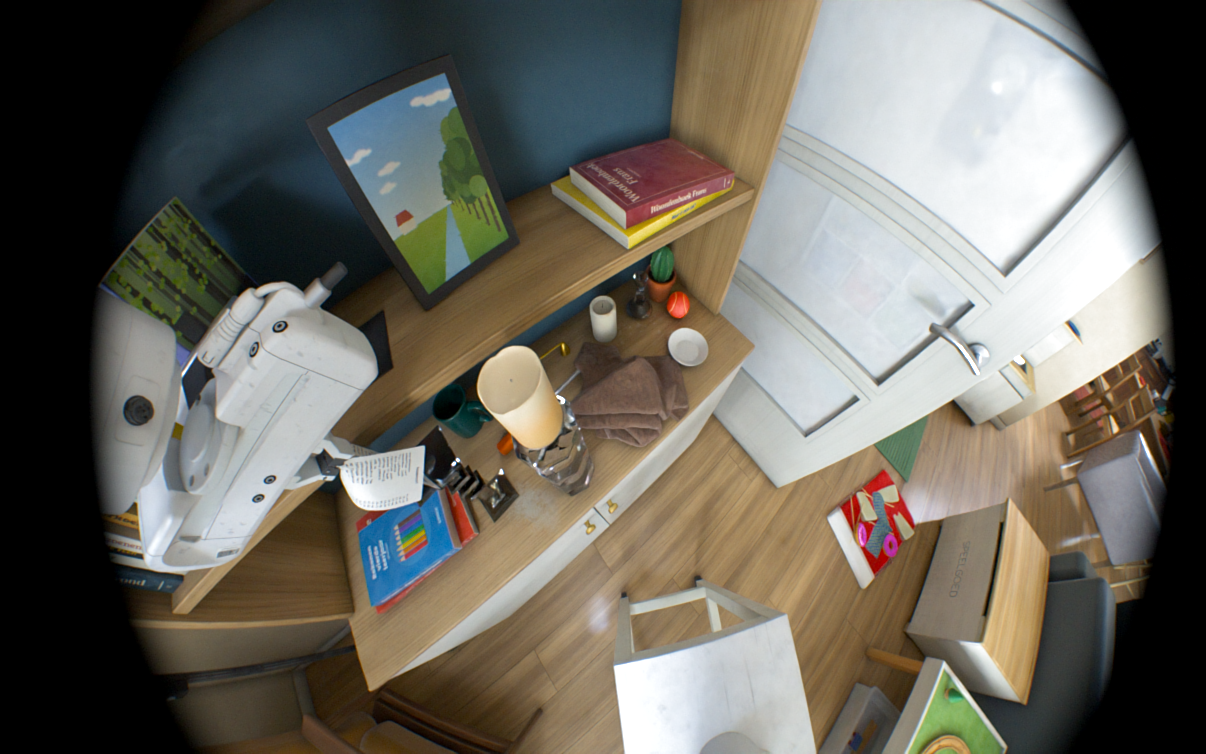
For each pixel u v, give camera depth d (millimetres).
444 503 463
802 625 987
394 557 401
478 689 862
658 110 484
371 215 211
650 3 327
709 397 709
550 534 481
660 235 371
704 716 383
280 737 301
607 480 531
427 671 869
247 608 198
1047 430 1371
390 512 437
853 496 1240
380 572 386
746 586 1077
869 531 1140
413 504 448
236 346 80
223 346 73
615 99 417
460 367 274
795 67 295
